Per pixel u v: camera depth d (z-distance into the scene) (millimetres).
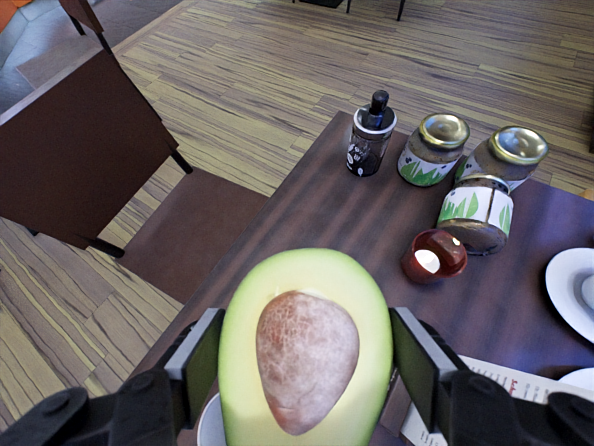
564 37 1738
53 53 1380
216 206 812
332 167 488
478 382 60
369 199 448
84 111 565
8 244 1375
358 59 1842
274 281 103
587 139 1336
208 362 88
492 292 359
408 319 92
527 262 373
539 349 323
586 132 1357
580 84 1522
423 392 74
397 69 1748
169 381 72
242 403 94
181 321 381
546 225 396
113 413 62
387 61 1799
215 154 1539
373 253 402
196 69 1978
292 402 79
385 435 298
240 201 812
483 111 1496
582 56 1634
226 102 1758
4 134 470
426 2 2115
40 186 540
